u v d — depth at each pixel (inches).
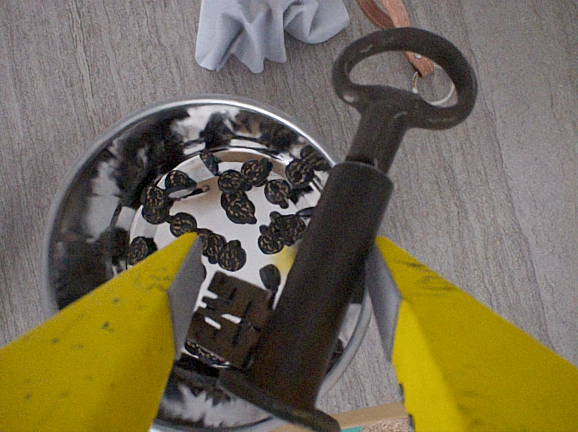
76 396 2.63
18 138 12.98
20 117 13.00
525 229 11.20
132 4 12.72
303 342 4.43
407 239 11.54
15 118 13.02
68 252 10.17
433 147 11.55
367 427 42.76
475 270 11.30
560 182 11.14
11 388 2.68
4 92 13.09
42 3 13.06
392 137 5.46
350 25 11.94
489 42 11.49
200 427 9.22
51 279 9.66
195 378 11.07
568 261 11.05
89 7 12.87
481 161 11.39
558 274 11.06
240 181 11.67
